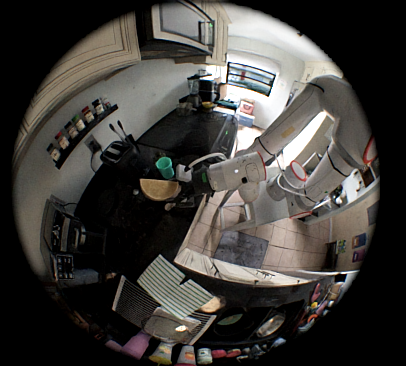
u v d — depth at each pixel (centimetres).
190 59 49.5
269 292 23.8
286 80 92.9
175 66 59.0
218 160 60.2
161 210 46.9
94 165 45.1
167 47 18.1
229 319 26.6
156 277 31.4
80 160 34.2
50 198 16.9
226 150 62.8
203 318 20.3
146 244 39.1
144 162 50.9
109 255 34.1
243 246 111.8
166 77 61.3
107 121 41.7
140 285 28.4
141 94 53.0
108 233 39.9
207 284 30.6
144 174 53.6
